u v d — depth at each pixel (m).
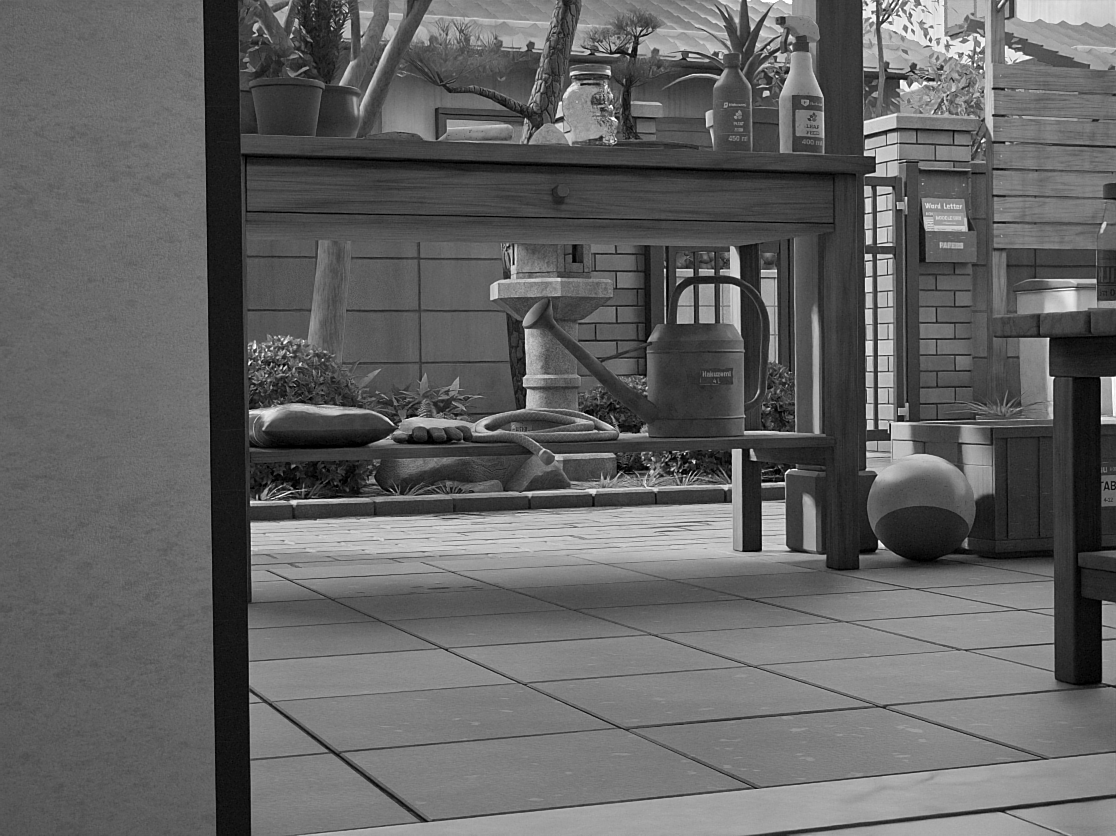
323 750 1.799
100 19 1.254
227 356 1.289
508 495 4.872
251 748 1.812
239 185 1.290
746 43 3.597
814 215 3.323
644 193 3.204
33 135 1.240
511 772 1.689
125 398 1.264
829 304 3.360
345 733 1.882
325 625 2.694
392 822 1.509
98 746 1.262
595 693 2.102
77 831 1.258
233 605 1.293
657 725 1.914
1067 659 2.122
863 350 3.671
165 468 1.275
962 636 2.512
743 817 1.495
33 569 1.245
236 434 1.292
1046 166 7.925
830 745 1.798
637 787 1.622
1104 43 17.456
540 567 3.457
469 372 7.245
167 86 1.271
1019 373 8.150
